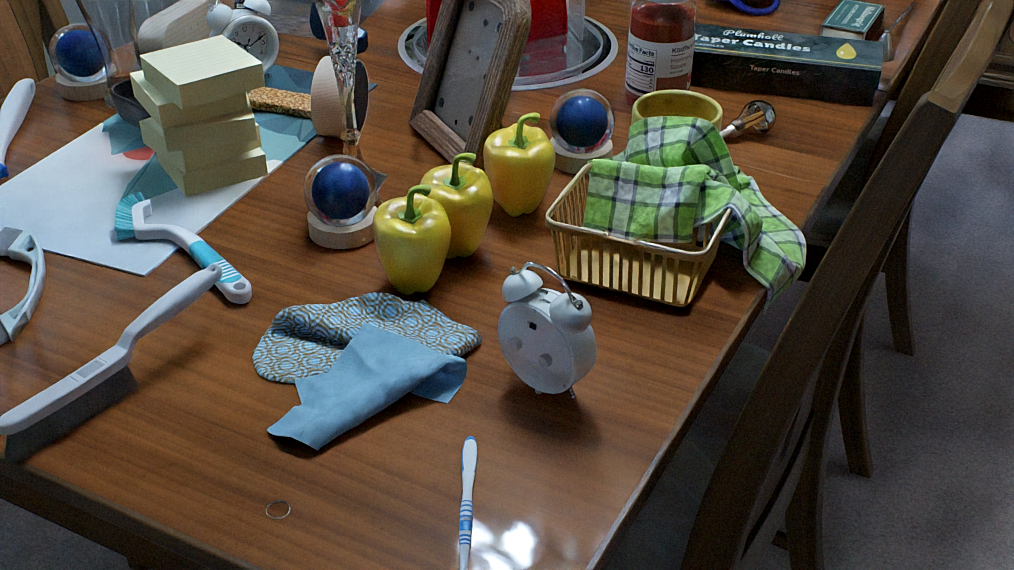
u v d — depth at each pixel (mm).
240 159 1341
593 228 1229
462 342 1077
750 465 1060
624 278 1190
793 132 1476
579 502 926
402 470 956
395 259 1116
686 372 1066
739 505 1089
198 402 1028
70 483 944
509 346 1012
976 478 2001
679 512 1271
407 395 1037
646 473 955
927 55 1592
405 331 1091
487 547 886
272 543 889
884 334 2345
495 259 1224
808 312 956
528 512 917
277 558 877
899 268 2199
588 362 994
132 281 1187
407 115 1512
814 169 1394
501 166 1238
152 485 941
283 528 902
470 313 1142
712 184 1188
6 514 1922
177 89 1243
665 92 1350
